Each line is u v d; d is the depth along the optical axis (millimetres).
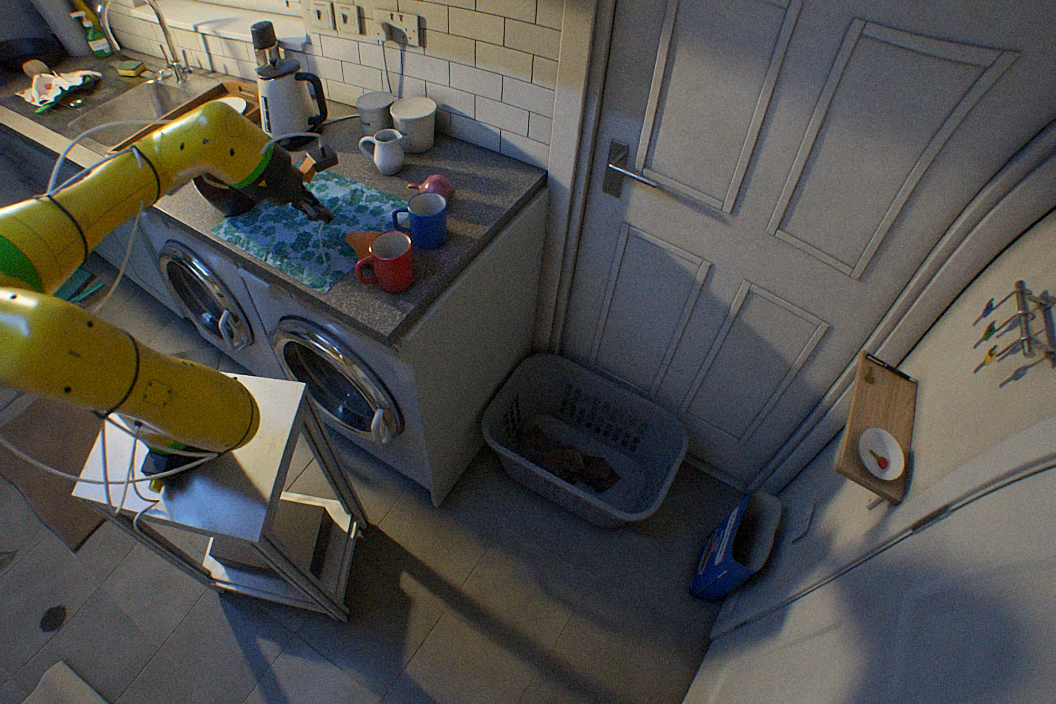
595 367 1888
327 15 1310
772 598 1230
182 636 1502
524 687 1495
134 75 1769
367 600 1628
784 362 1418
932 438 832
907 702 591
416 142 1371
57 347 450
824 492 1300
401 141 1377
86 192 644
